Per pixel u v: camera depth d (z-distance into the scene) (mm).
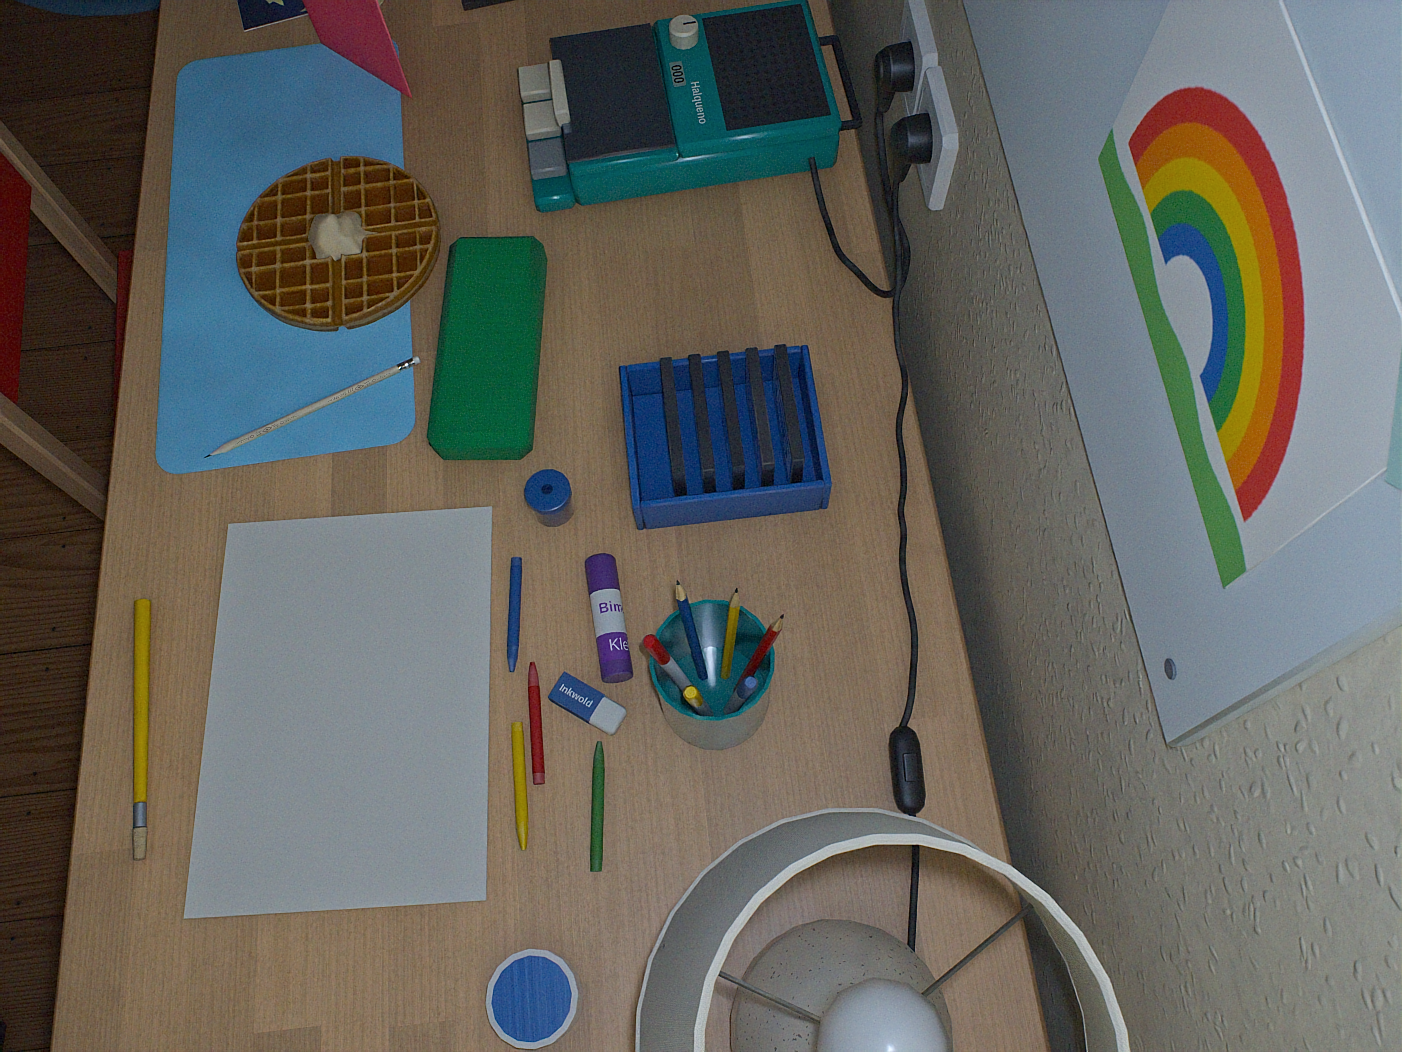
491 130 1039
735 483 845
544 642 846
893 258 1054
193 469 911
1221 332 423
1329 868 416
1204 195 424
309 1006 752
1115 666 608
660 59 988
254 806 803
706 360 884
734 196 1000
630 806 796
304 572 872
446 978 756
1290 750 434
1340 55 335
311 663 843
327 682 837
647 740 814
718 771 804
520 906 773
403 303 962
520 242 940
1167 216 456
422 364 944
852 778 799
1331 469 361
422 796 802
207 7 1112
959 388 868
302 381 940
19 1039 1419
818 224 985
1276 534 400
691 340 944
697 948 461
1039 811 783
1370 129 325
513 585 855
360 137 1039
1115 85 495
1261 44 373
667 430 835
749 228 986
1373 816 384
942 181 827
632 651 840
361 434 918
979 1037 731
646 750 811
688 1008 432
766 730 814
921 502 879
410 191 998
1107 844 652
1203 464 449
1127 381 519
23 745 1566
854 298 954
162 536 890
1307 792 425
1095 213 534
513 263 932
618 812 795
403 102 1055
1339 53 336
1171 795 553
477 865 782
